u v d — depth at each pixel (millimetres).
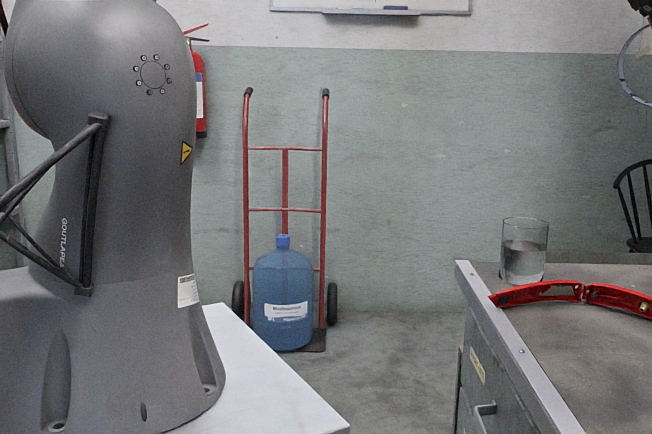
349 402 2352
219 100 2969
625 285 1015
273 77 2942
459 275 1085
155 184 603
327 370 2590
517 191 3063
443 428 2198
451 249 3135
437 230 3112
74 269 611
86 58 547
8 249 3152
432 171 3042
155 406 638
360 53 2913
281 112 2980
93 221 574
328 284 3046
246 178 2789
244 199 2812
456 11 2851
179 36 604
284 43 2905
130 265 621
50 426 630
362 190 3067
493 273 1060
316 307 3214
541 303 932
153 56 569
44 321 624
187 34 2899
